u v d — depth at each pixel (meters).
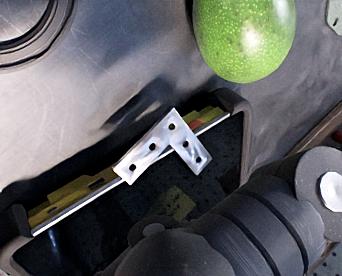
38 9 0.165
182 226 0.110
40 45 0.168
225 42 0.189
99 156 0.246
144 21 0.206
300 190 0.071
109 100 0.223
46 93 0.192
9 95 0.180
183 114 0.280
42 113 0.198
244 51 0.189
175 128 0.225
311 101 0.424
